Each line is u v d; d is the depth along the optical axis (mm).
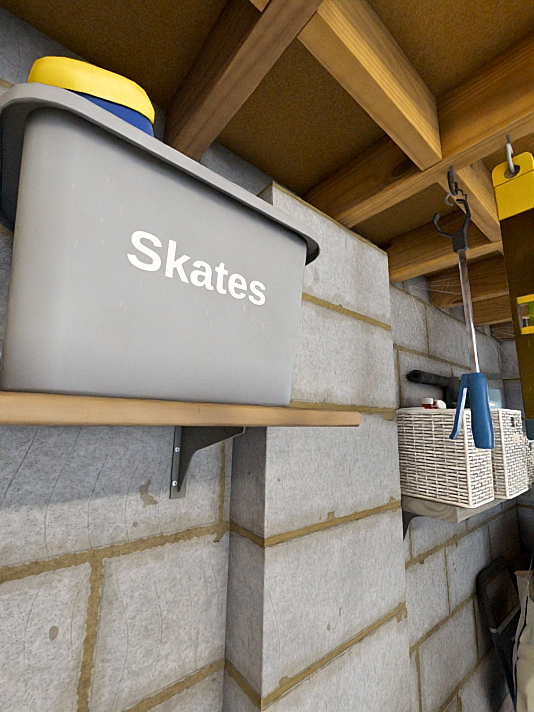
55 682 407
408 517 910
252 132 709
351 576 632
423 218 995
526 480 909
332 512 622
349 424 383
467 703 1070
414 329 1184
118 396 269
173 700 492
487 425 493
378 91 472
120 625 461
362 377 751
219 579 568
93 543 454
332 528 616
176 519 534
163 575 508
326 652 564
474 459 742
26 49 510
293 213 673
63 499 439
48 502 428
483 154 574
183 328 309
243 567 548
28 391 235
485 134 540
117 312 272
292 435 582
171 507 531
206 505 571
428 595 1002
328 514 614
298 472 580
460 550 1184
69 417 202
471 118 562
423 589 988
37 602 407
